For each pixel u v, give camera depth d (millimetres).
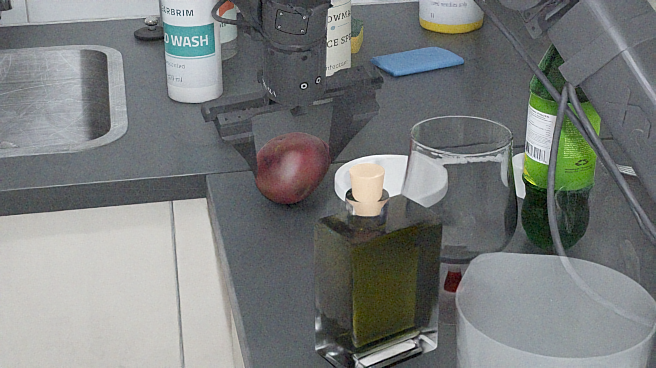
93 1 1644
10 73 1512
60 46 1528
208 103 971
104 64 1509
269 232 1014
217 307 1232
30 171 1143
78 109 1549
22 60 1508
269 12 912
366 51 1507
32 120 1542
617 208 1056
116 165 1156
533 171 945
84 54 1521
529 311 884
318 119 1274
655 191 672
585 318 874
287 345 841
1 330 1190
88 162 1164
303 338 850
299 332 858
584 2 672
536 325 865
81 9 1645
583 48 678
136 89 1372
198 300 1223
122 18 1657
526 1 685
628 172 1111
